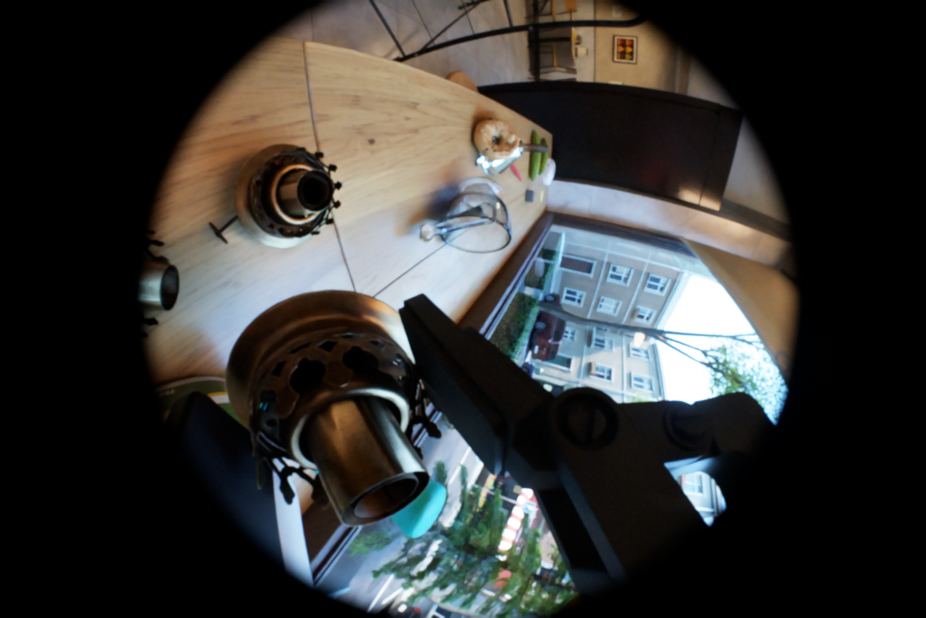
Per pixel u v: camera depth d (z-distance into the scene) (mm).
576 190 1139
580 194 1140
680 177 923
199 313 95
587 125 1041
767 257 688
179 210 72
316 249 177
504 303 593
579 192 1137
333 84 131
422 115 238
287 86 101
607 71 2438
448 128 293
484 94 1190
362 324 63
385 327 71
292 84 103
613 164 1097
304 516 179
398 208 258
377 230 239
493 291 598
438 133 277
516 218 726
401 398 58
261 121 98
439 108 260
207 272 97
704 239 882
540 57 2754
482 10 1253
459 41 672
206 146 73
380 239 247
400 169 241
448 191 343
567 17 2105
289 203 93
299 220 109
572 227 1215
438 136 280
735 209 1140
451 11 993
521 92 1085
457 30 1135
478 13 1230
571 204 1197
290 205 94
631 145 982
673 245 955
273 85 92
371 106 173
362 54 137
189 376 89
